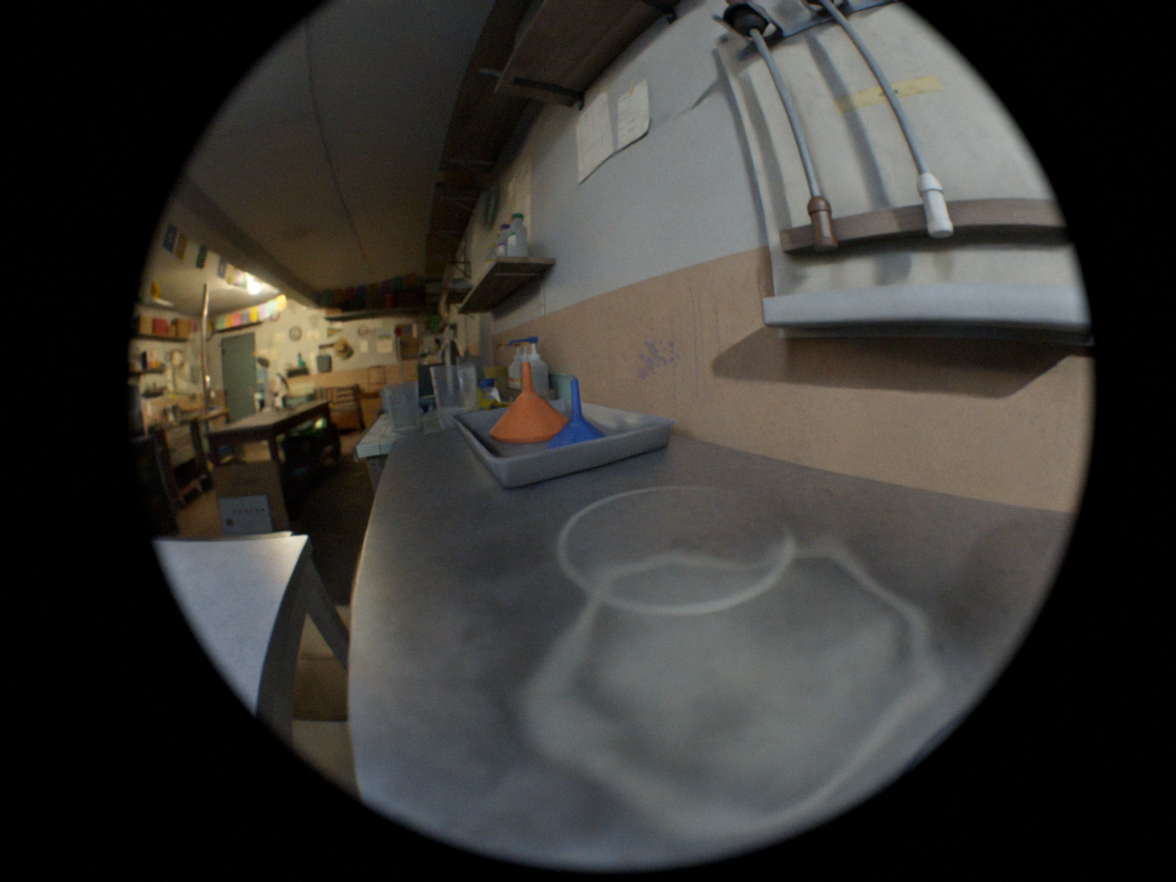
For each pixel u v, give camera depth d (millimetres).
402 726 65
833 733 54
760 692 90
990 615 55
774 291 367
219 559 202
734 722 77
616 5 340
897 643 83
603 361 730
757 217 365
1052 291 58
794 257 321
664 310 545
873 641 93
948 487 198
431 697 87
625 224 601
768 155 311
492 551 224
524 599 171
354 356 4840
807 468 333
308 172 1317
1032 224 69
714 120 375
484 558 214
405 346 5385
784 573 171
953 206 139
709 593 167
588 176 692
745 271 399
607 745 74
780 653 109
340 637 345
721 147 381
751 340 409
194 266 1273
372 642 111
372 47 611
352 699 68
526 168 1043
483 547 229
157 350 1277
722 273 432
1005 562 78
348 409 4467
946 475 201
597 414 645
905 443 245
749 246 385
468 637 133
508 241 860
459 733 71
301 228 2017
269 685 86
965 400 184
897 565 139
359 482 2467
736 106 336
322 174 1432
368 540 217
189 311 2029
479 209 1818
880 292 192
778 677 95
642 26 406
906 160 174
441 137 1590
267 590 208
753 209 367
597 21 388
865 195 228
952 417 198
